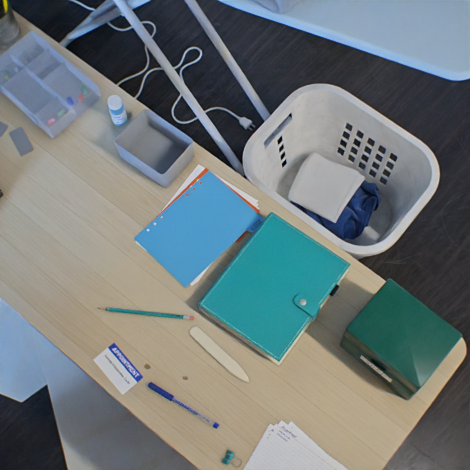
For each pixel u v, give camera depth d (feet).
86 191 5.487
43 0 7.957
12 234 5.370
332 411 4.879
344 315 5.118
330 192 6.722
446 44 4.166
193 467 6.158
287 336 4.936
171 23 7.818
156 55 6.331
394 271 6.782
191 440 4.823
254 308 5.009
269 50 7.674
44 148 5.624
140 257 5.293
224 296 5.043
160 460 6.184
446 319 6.609
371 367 4.892
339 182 6.739
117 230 5.371
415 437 6.235
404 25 4.216
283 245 5.172
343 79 7.536
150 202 5.448
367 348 4.655
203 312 5.130
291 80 7.538
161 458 6.190
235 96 7.478
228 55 6.722
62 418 6.322
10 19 5.782
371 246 5.999
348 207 6.790
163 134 5.634
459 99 7.435
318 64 7.604
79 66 5.889
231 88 7.513
